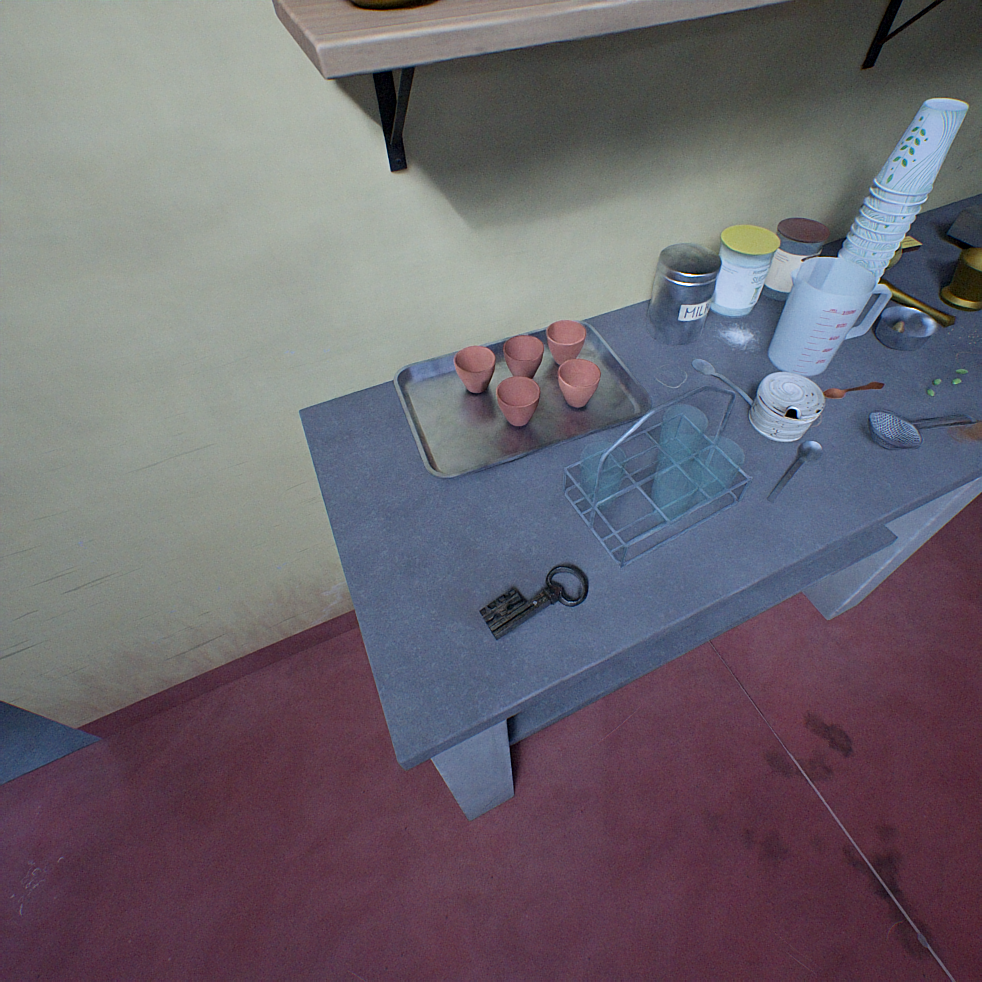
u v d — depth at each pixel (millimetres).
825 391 864
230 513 971
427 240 774
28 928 1085
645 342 966
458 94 660
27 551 845
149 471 838
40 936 1077
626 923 1054
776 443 804
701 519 721
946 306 1013
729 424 832
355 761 1242
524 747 1253
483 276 857
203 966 1037
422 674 598
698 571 672
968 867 1107
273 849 1142
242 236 665
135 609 1036
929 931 1048
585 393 816
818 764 1219
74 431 744
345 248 731
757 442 807
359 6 465
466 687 588
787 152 952
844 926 1051
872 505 729
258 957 1041
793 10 775
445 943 1042
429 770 1227
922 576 1508
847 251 932
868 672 1345
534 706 942
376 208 712
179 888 1109
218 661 1278
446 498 754
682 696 1317
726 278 957
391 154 668
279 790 1210
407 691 587
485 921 1060
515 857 1122
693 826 1149
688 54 751
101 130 545
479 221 789
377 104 630
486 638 623
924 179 816
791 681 1334
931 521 1067
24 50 491
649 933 1045
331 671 1376
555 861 1116
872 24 849
